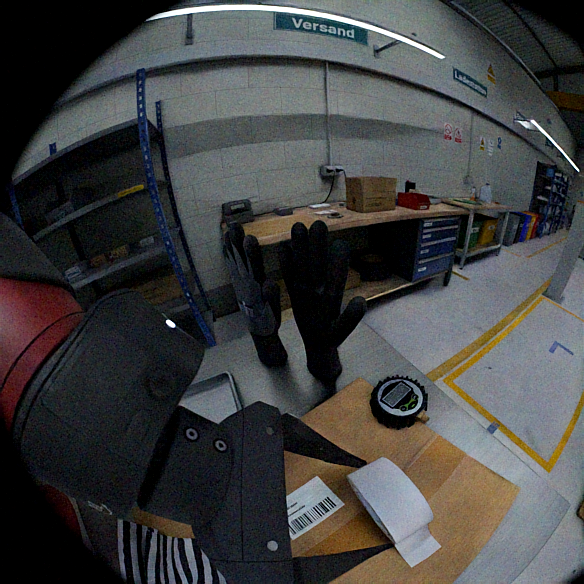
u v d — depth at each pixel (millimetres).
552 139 2644
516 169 3270
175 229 1333
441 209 1747
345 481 222
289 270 280
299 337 448
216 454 78
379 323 1871
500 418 1079
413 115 1817
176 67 683
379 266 1954
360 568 130
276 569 55
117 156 847
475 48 1441
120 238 1159
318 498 203
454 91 1749
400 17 973
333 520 180
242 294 313
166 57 563
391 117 1738
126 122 517
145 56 480
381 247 2191
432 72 1549
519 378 1298
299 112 1370
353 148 1776
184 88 831
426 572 118
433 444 256
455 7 899
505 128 2548
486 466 220
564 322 1753
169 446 65
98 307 51
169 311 1162
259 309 312
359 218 1377
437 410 303
